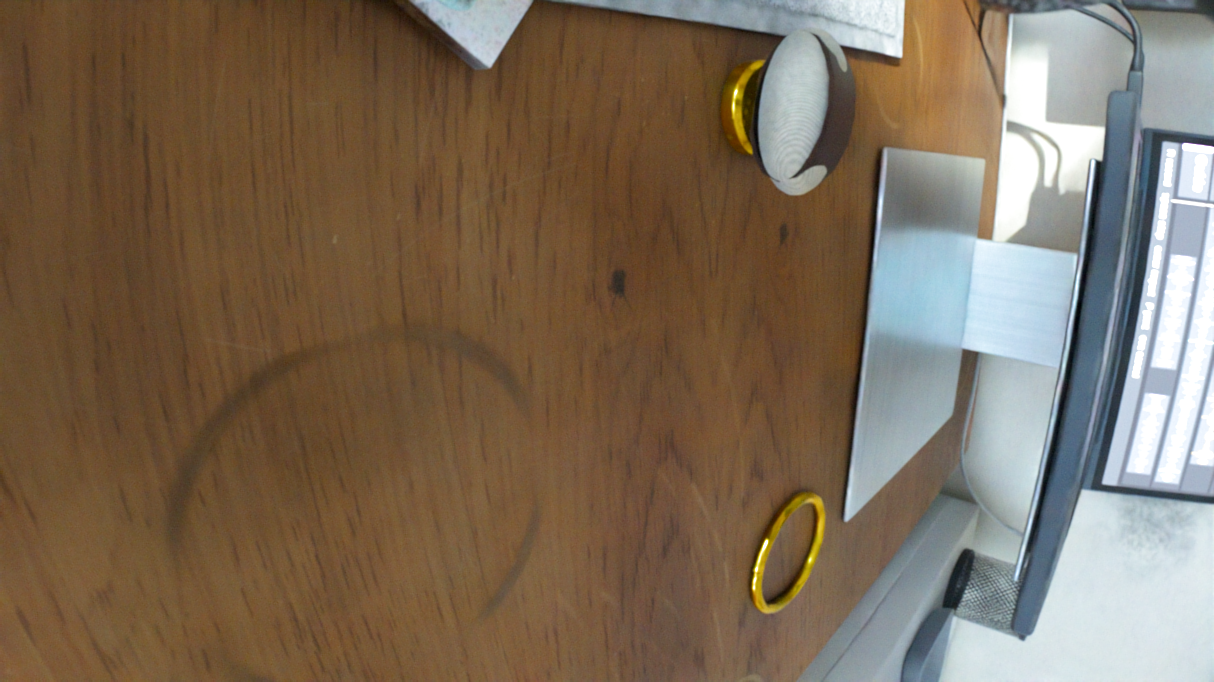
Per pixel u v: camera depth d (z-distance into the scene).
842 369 0.360
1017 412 0.682
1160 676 0.627
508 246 0.163
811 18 0.268
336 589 0.125
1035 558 0.326
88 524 0.078
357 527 0.130
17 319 0.068
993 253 0.535
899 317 0.409
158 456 0.090
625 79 0.190
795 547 0.344
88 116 0.075
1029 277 0.520
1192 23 0.518
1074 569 0.672
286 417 0.114
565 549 0.193
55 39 0.068
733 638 0.299
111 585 0.081
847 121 0.229
